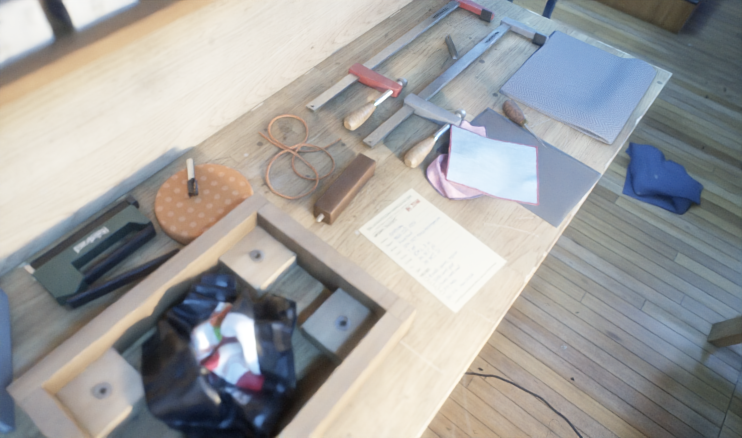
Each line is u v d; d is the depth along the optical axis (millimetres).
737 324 1645
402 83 1070
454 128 990
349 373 637
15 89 459
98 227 799
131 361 701
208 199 844
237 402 641
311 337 710
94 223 809
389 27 1224
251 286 747
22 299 746
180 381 633
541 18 1288
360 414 676
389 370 714
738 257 1928
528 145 1002
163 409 625
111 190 845
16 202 716
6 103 459
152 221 843
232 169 886
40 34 480
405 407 685
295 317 716
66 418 586
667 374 1629
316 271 771
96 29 508
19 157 682
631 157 2175
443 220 879
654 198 2080
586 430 1509
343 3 1070
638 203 2063
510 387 1574
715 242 1965
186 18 772
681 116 2411
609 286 1816
